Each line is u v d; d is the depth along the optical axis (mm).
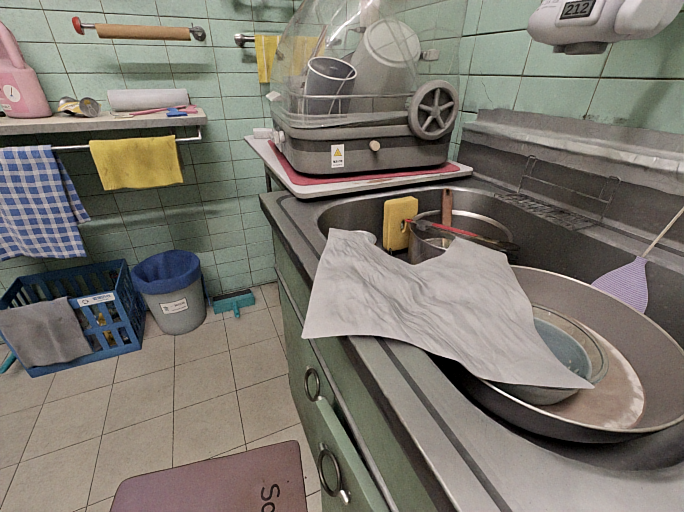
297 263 452
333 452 456
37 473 910
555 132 619
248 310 1516
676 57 452
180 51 1111
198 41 1117
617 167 510
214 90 1203
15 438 995
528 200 638
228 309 1509
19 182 890
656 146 488
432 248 571
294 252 455
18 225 932
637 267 452
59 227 975
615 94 523
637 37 282
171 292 1247
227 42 1150
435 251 569
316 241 487
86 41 1011
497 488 201
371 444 373
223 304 1485
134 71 1089
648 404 355
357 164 664
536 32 289
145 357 1271
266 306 1542
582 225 536
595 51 269
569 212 573
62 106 974
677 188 451
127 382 1170
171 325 1337
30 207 925
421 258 601
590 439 301
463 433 231
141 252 1378
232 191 1406
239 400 1106
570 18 259
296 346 726
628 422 338
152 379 1181
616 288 462
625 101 513
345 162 654
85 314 1150
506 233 616
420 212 734
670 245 467
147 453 955
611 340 437
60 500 853
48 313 1085
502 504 193
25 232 948
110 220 1274
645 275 449
